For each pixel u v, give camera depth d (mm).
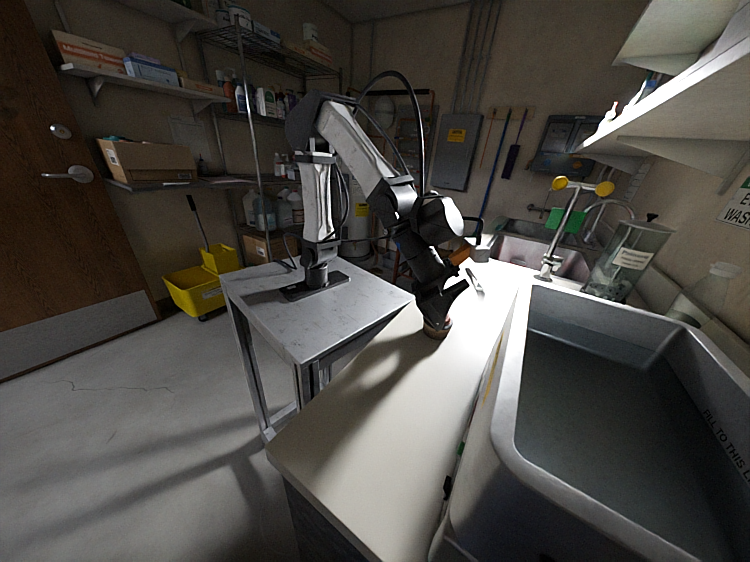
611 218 1378
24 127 1075
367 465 291
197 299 1684
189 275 1877
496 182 2324
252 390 903
